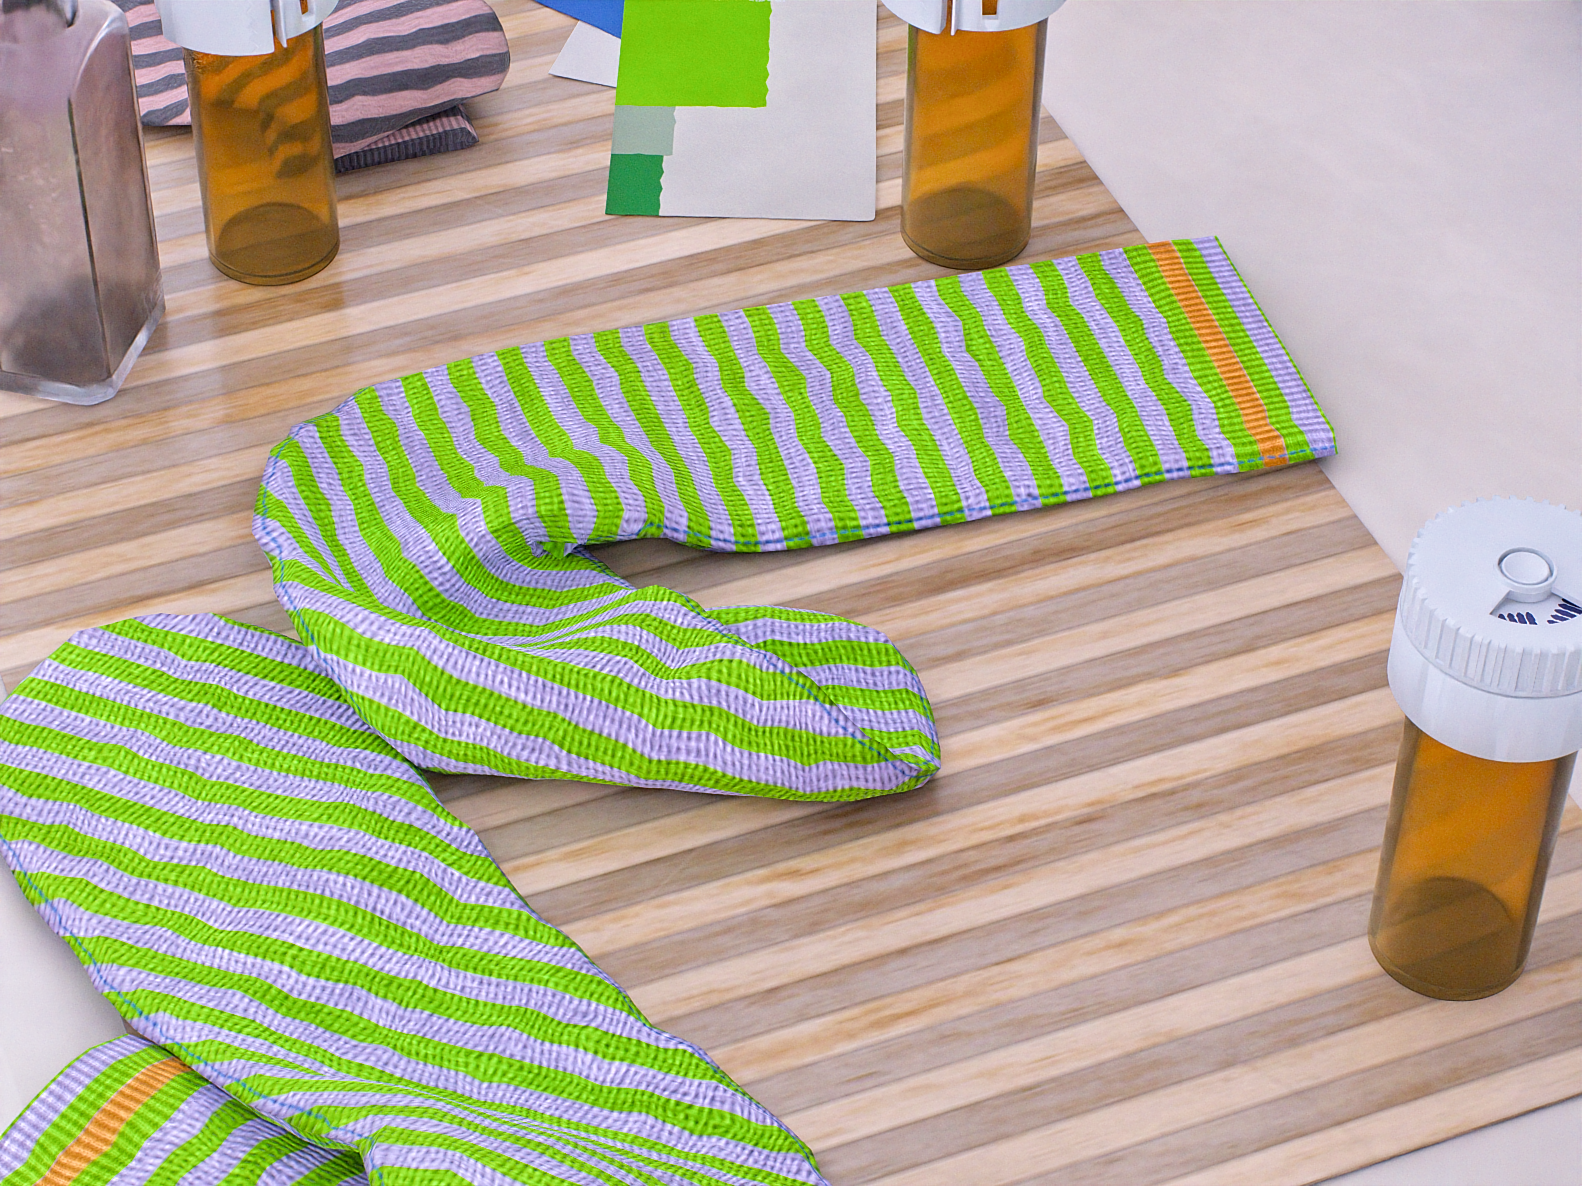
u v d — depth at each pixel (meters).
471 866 0.836
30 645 0.899
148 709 0.871
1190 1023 0.816
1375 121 1.066
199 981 0.807
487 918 0.825
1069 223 1.027
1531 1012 0.820
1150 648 0.903
